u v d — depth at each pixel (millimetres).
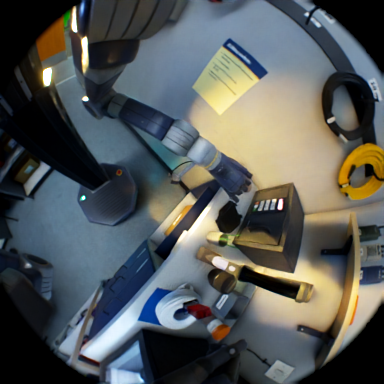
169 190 1202
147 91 579
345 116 123
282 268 324
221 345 58
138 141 1130
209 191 893
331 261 208
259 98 314
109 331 120
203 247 358
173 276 302
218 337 187
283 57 146
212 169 267
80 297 429
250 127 428
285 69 176
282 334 125
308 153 319
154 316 223
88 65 53
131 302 219
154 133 204
